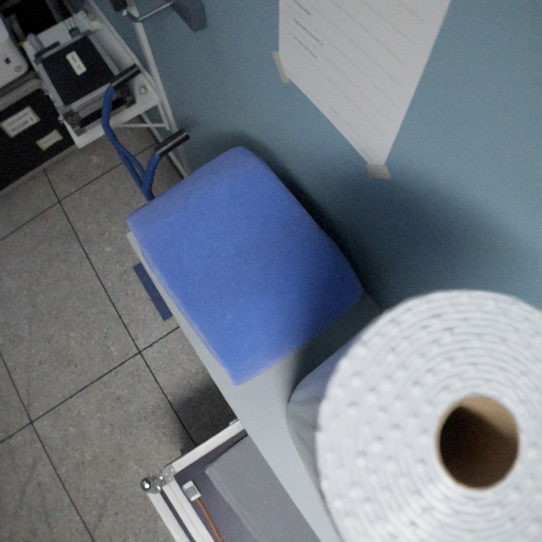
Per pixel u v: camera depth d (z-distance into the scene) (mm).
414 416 200
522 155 275
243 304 567
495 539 180
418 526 184
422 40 293
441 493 188
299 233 605
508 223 329
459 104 302
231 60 654
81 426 1830
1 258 2083
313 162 617
